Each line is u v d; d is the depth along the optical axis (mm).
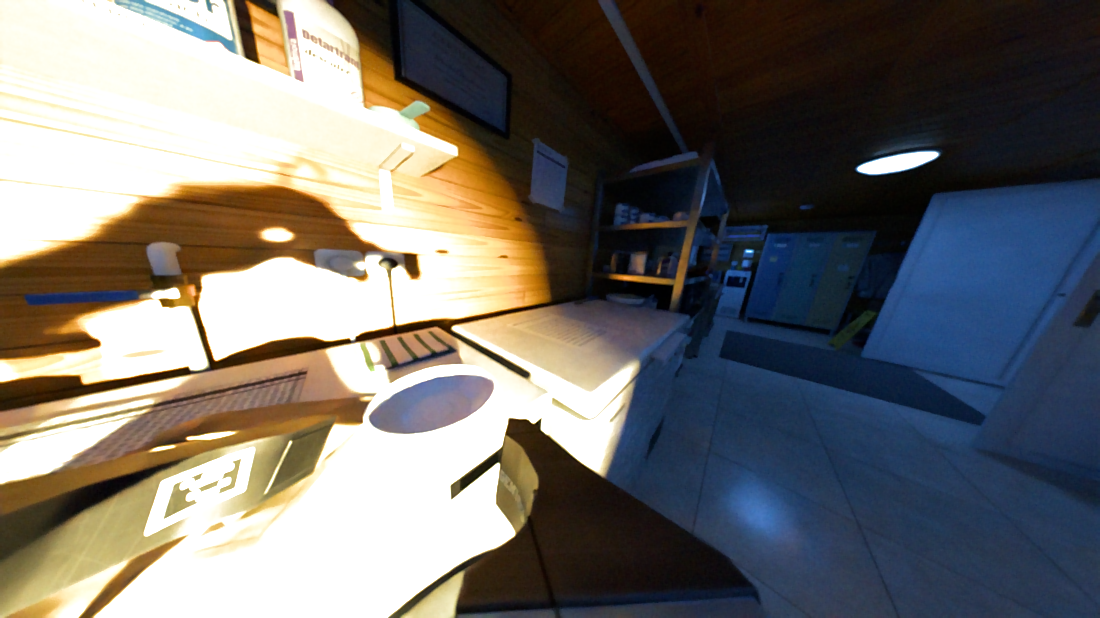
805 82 873
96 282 320
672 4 630
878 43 712
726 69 830
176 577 139
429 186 608
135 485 52
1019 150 1272
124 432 241
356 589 184
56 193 291
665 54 782
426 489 215
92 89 293
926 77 827
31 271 290
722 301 3667
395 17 479
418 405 307
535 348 516
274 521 169
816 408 1356
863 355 2160
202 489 61
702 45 733
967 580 618
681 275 965
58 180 290
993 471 970
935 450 1072
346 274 494
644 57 797
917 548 686
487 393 300
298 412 281
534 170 863
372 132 372
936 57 750
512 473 71
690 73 855
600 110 1066
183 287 347
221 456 64
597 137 1114
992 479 931
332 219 484
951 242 1796
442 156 453
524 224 885
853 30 677
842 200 2316
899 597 580
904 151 1334
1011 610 566
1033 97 896
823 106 997
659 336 639
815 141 1271
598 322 755
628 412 513
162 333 366
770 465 951
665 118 1109
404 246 595
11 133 267
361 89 388
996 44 699
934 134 1160
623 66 837
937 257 1845
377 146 422
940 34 668
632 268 1251
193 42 232
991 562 660
